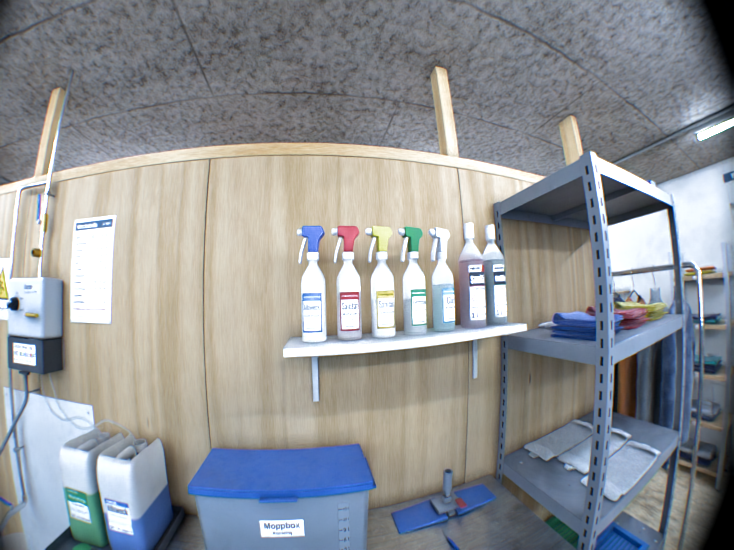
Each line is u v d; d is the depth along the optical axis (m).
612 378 0.457
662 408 0.683
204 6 0.651
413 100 1.206
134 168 0.729
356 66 1.003
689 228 1.327
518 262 0.946
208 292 0.750
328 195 0.835
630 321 0.580
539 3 0.616
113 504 0.452
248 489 0.527
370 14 0.767
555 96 1.014
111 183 0.709
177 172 0.757
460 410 0.856
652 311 0.628
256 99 1.142
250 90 1.077
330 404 0.787
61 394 0.614
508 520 0.610
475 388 0.872
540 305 0.953
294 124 1.371
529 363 0.923
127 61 0.740
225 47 0.828
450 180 0.916
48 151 0.683
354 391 0.802
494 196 0.948
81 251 0.669
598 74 0.804
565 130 1.160
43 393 0.594
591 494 0.448
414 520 0.693
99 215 0.694
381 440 0.803
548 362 0.943
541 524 0.551
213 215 0.769
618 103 0.917
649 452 0.548
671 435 0.564
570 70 0.839
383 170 0.873
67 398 0.618
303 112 1.280
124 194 0.717
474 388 0.871
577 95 0.964
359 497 0.572
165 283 0.727
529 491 0.677
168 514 0.603
